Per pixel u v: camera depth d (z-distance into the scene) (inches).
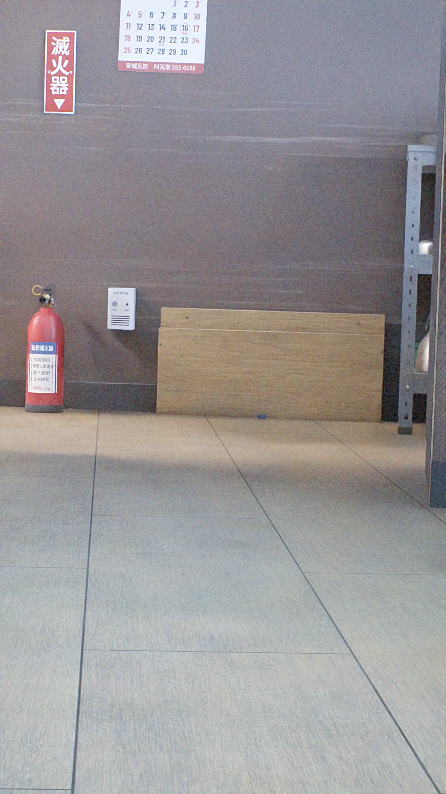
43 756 63.39
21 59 209.77
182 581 99.29
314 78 206.68
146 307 210.58
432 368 141.02
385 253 207.42
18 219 211.24
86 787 59.81
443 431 132.99
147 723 68.40
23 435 178.69
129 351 211.17
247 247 208.90
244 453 168.07
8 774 61.03
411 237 207.00
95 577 99.69
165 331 208.20
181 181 209.06
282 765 63.20
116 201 209.97
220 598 94.57
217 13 207.18
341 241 207.80
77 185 210.26
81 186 210.23
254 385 207.68
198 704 71.61
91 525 119.27
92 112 209.44
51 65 209.31
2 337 212.50
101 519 122.19
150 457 162.10
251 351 207.41
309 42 206.42
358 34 205.82
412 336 191.60
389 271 207.53
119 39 208.41
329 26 206.06
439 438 133.06
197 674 76.86
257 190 208.29
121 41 208.40
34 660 78.56
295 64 206.76
